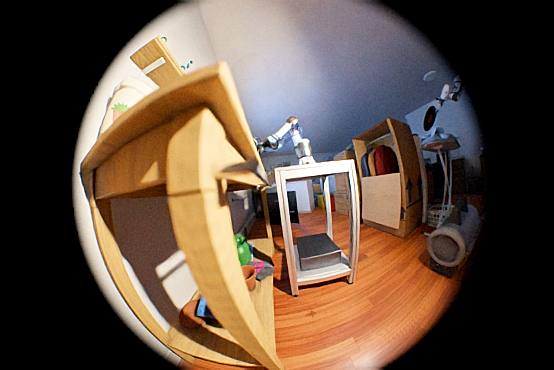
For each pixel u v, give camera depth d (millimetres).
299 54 833
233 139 175
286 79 1243
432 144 377
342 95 1562
